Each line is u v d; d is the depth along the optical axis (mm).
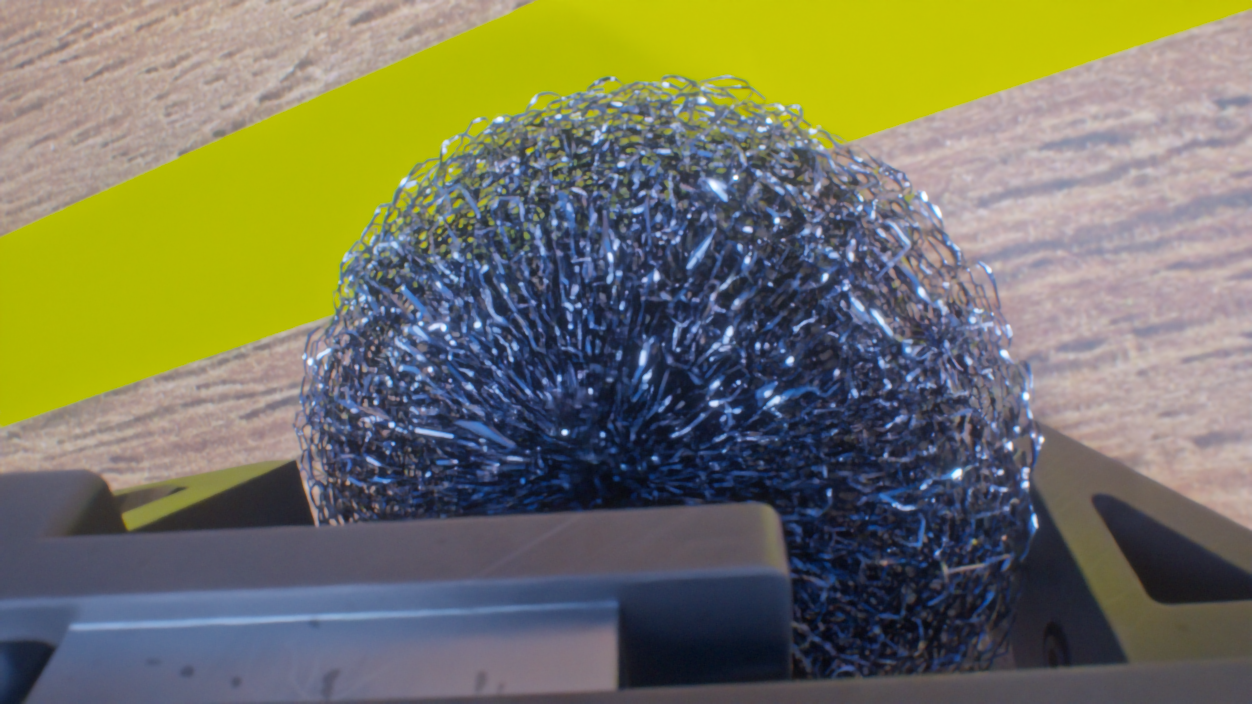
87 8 194
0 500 87
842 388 117
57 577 78
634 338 114
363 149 175
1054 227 139
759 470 120
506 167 127
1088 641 105
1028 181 140
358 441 135
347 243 178
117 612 76
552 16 161
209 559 78
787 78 149
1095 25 135
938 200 144
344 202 177
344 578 76
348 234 177
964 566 111
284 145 180
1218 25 130
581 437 120
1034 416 142
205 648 74
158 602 76
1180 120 133
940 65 142
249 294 186
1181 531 110
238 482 118
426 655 72
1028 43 138
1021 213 140
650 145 122
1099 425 139
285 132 180
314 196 179
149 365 195
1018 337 142
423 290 132
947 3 141
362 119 175
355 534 80
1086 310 138
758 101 151
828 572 122
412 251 128
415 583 75
